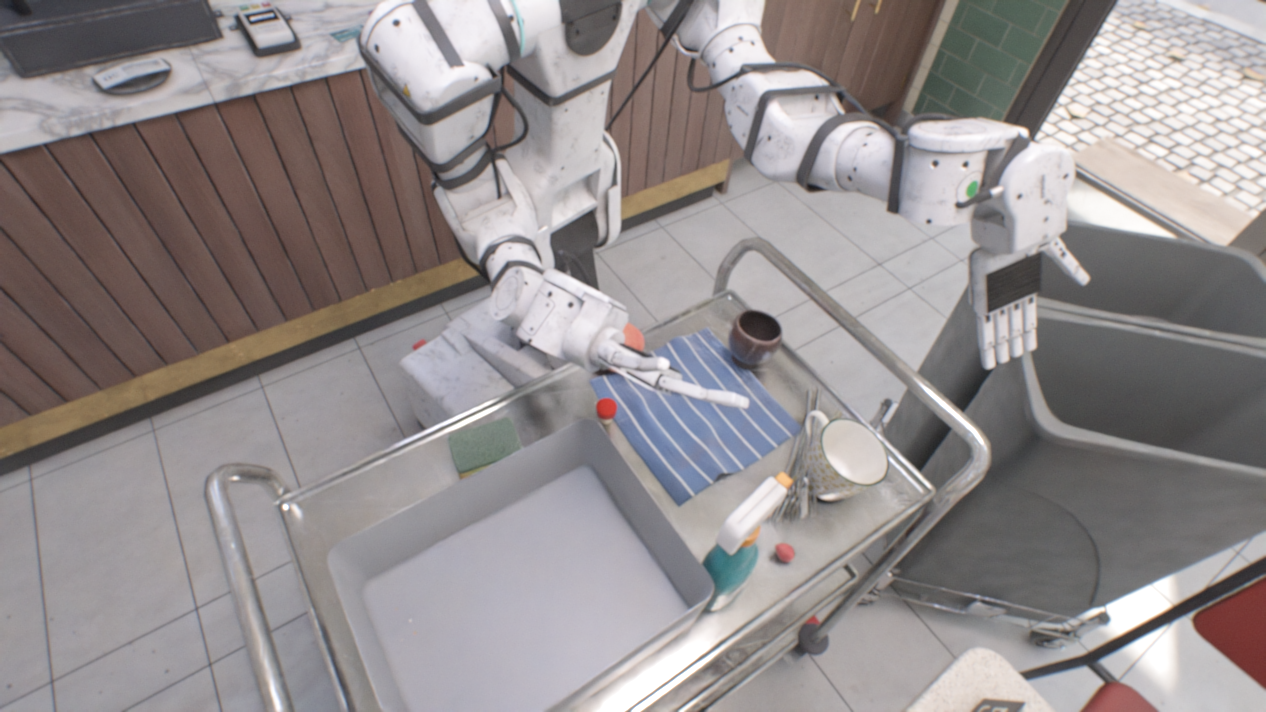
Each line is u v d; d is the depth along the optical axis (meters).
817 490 0.904
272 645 0.669
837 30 2.456
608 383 1.040
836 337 2.254
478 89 0.783
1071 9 2.345
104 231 1.478
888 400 1.807
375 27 0.767
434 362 1.628
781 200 2.724
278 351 1.972
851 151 0.773
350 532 0.866
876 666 1.583
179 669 1.506
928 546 1.403
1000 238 0.733
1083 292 1.418
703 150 2.433
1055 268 1.388
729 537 0.671
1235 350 1.107
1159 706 1.558
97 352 1.661
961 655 0.899
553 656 0.781
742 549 0.723
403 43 0.759
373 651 0.727
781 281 2.416
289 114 1.528
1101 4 2.267
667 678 0.772
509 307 0.848
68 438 1.817
